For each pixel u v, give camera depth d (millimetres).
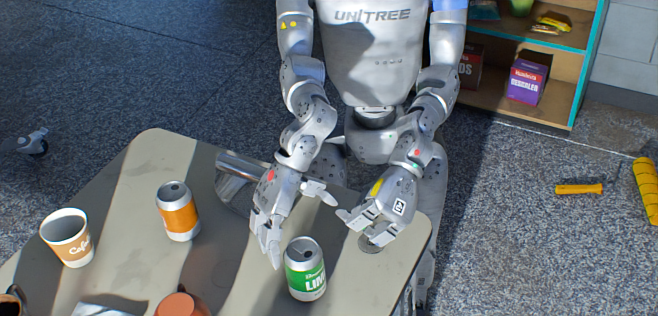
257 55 2976
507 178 2353
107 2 3377
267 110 2690
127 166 1410
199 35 3116
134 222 1294
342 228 1259
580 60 2536
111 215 1310
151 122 2669
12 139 2468
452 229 2196
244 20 3194
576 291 1999
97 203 1336
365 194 1106
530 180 2341
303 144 1025
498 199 2283
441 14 1193
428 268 1737
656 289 1991
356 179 2384
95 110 2741
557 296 1989
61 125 2681
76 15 3298
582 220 2198
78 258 1199
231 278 1186
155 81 2868
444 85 1170
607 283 2015
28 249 1257
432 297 2007
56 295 1177
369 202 1036
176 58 2987
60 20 3271
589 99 2643
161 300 1159
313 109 1027
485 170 2387
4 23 3274
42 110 2757
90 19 3265
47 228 1192
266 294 1158
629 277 2027
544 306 1966
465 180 2355
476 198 2291
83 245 1189
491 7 2375
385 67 1277
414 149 1065
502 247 2132
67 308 1156
